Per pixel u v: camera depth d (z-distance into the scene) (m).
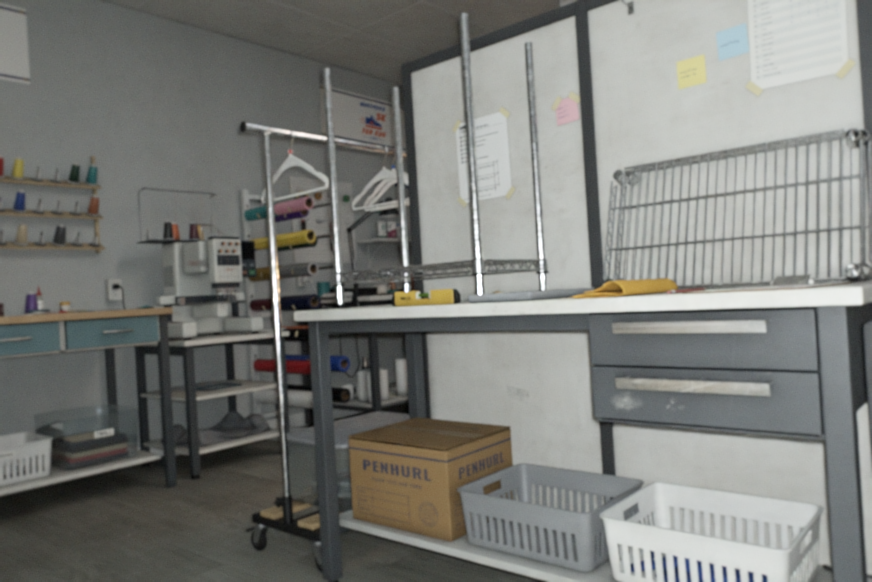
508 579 2.089
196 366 4.275
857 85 1.597
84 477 3.714
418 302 1.833
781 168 1.709
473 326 1.716
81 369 3.755
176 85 4.264
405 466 1.985
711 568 1.518
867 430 1.607
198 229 4.099
